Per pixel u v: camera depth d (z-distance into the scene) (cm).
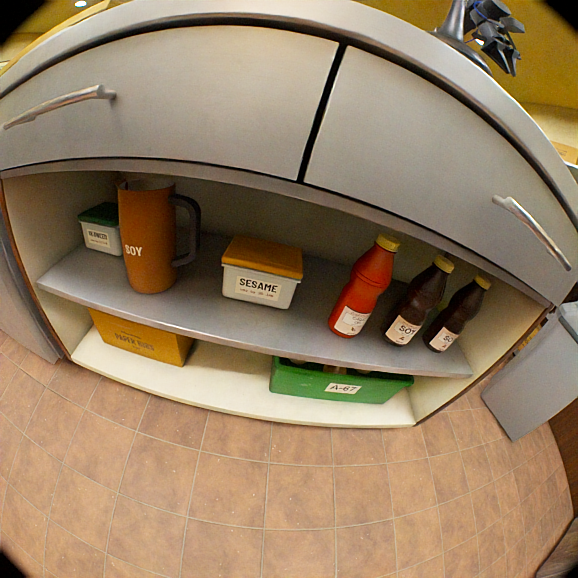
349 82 12.0
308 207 59.5
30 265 27.0
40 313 33.3
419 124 13.6
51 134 11.1
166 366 55.2
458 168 15.4
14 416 27.6
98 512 25.2
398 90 11.9
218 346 66.0
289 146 15.7
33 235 26.1
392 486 52.9
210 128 14.5
